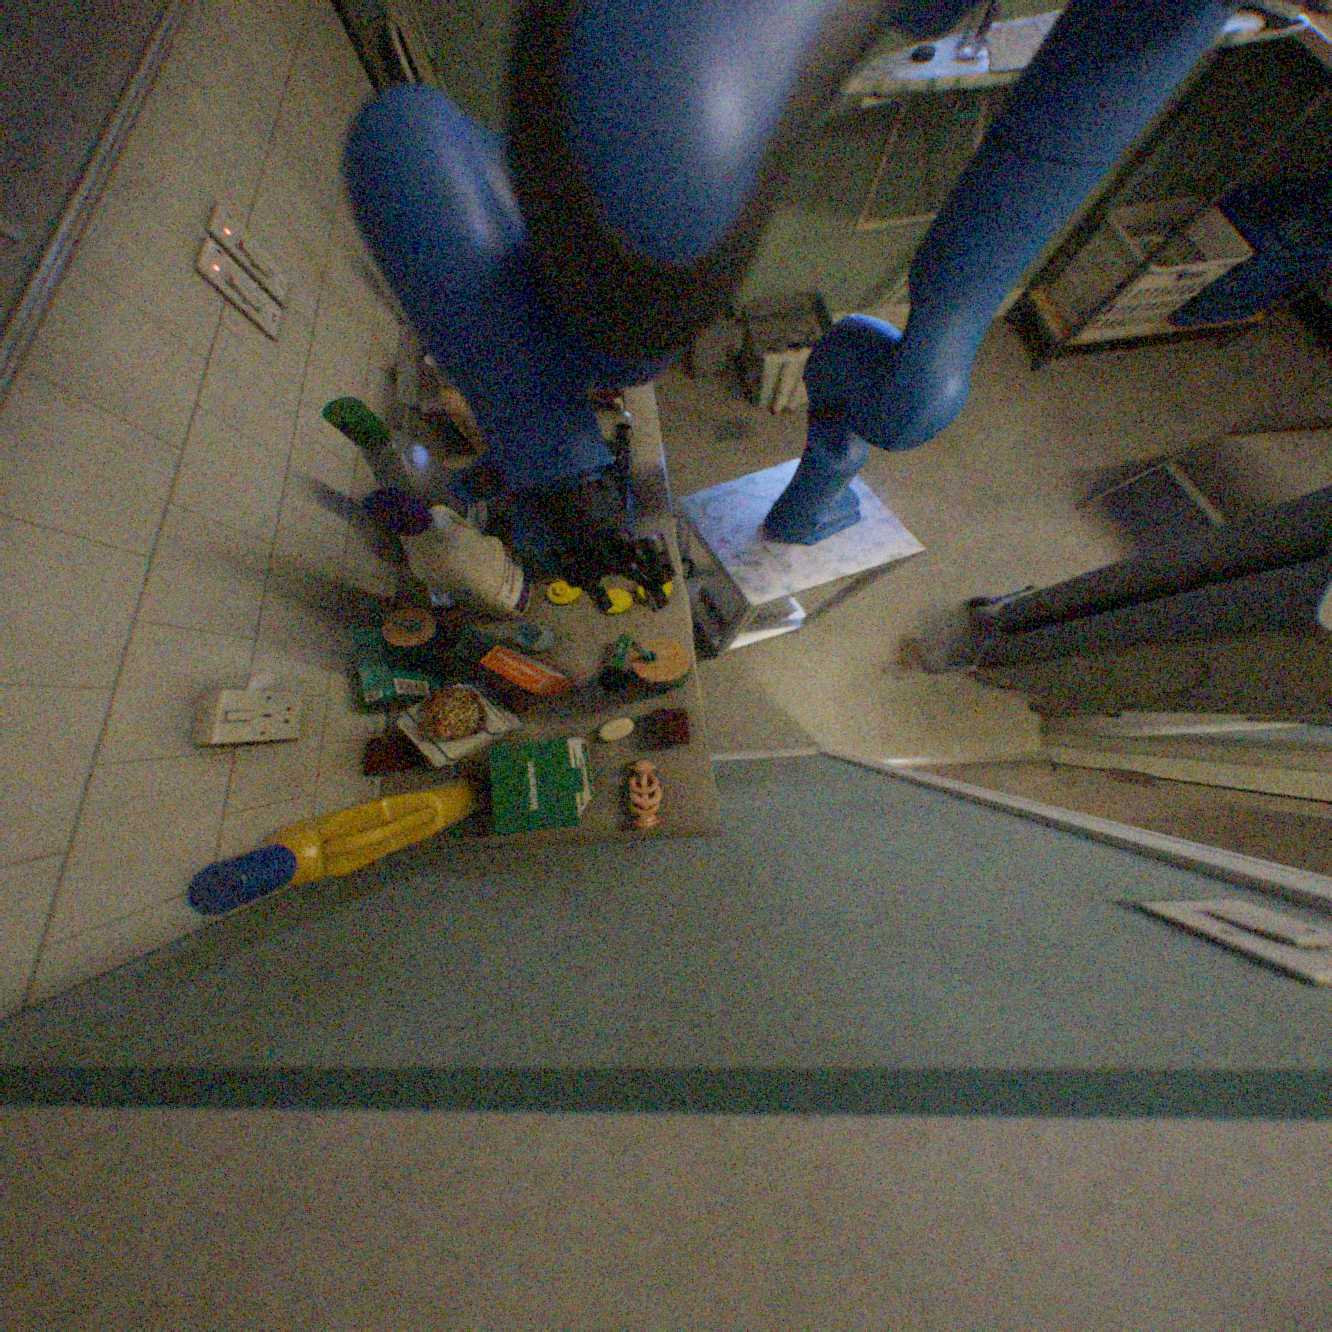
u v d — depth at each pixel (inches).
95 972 11.56
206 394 16.72
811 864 16.21
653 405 28.86
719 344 67.30
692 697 22.57
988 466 63.45
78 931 11.35
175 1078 7.93
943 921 11.56
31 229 12.56
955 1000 8.58
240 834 15.73
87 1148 6.66
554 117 3.99
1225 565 29.10
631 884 15.47
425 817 16.82
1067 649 36.83
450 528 16.92
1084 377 66.38
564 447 8.78
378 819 16.57
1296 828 46.39
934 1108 6.38
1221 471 44.63
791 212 54.64
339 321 25.10
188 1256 5.17
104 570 12.91
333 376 23.96
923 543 60.83
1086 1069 6.85
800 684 56.60
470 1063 7.82
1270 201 55.87
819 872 15.41
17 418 11.54
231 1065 8.16
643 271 4.97
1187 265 51.48
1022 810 20.34
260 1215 5.56
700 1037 8.06
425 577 17.46
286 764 17.92
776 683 56.97
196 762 14.63
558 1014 8.95
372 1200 5.65
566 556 13.66
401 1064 7.90
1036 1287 4.41
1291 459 40.83
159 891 13.16
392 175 5.58
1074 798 49.39
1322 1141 5.59
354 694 22.23
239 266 18.97
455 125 5.59
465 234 6.10
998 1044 7.45
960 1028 7.86
